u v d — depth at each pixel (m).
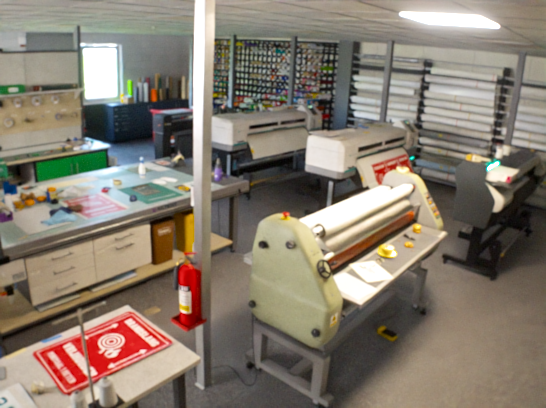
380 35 6.130
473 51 7.954
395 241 3.678
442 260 5.497
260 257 2.934
